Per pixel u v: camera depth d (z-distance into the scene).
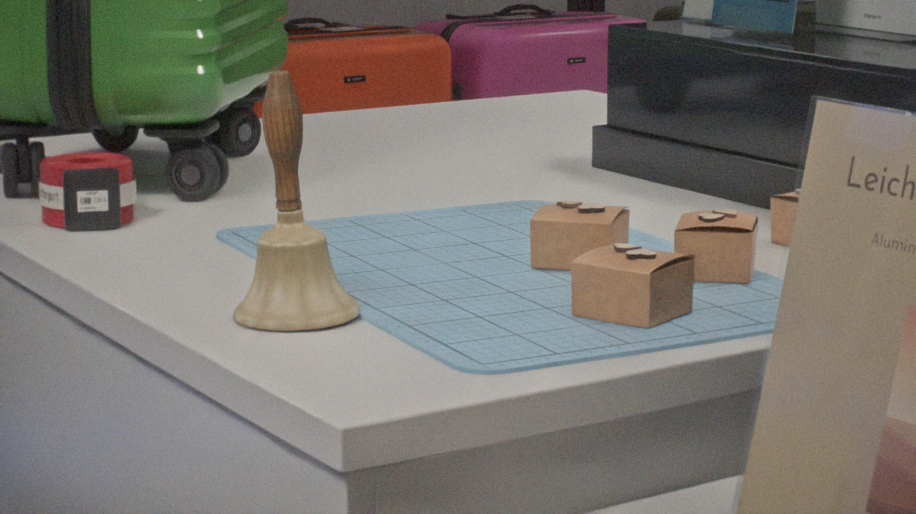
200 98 1.575
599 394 1.096
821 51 1.564
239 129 1.834
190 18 1.562
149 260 1.391
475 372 1.105
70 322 1.348
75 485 1.375
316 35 3.746
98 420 1.319
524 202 1.609
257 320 1.199
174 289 1.303
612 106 1.778
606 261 1.216
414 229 1.497
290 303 1.199
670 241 1.456
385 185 1.700
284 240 1.205
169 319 1.221
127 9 1.557
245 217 1.553
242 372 1.102
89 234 1.478
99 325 1.283
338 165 1.800
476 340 1.169
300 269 1.204
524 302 1.265
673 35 1.695
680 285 1.221
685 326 1.203
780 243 1.455
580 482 1.105
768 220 1.550
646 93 1.734
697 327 1.201
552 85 3.971
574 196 1.653
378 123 2.061
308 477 1.050
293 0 5.061
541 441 1.085
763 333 1.193
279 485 1.082
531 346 1.156
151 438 1.239
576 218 1.355
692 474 1.153
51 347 1.389
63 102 1.576
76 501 1.377
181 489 1.204
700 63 1.667
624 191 1.676
